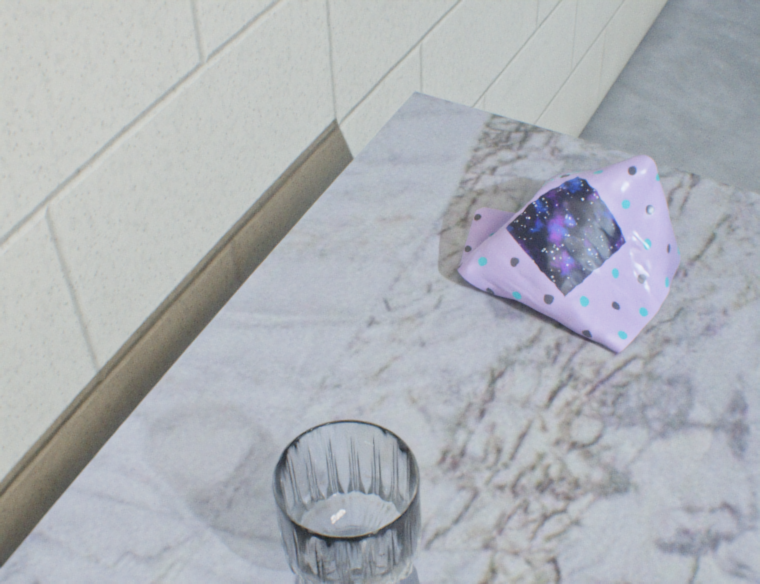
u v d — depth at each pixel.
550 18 1.724
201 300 1.024
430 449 0.722
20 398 0.815
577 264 0.783
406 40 1.248
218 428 0.739
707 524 0.670
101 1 0.747
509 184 0.918
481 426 0.734
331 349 0.789
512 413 0.742
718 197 0.900
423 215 0.892
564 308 0.776
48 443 0.868
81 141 0.783
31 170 0.743
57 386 0.855
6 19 0.667
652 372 0.764
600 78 2.161
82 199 0.808
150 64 0.827
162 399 0.759
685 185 0.912
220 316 0.816
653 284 0.807
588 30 1.961
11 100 0.699
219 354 0.788
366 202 0.905
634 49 2.369
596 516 0.679
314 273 0.846
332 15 1.067
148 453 0.724
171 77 0.859
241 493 0.700
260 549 0.669
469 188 0.915
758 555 0.651
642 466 0.705
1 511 0.835
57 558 0.664
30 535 0.677
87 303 0.858
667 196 0.902
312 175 1.148
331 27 1.074
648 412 0.738
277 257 0.860
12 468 0.832
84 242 0.828
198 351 0.791
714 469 0.701
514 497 0.692
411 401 0.752
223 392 0.762
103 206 0.835
